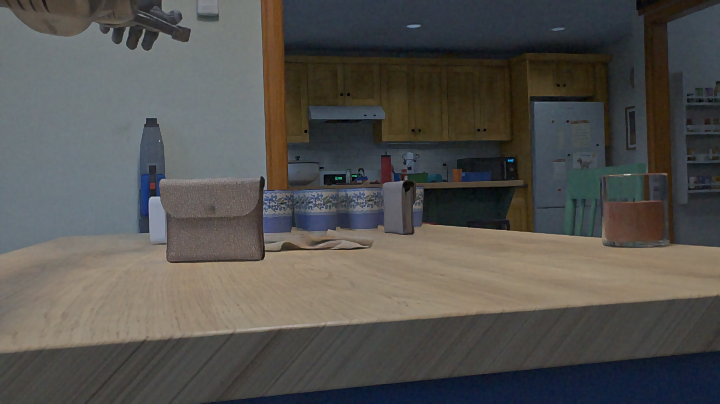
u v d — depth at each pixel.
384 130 7.275
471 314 0.434
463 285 0.559
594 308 0.455
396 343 0.421
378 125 7.387
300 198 1.624
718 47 5.507
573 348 0.451
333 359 0.411
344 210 1.640
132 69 2.272
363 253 0.915
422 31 6.744
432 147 7.752
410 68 7.351
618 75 7.439
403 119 7.336
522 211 7.360
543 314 0.446
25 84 2.192
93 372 0.378
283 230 1.508
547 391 0.491
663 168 5.247
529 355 0.443
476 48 7.612
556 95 7.480
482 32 6.871
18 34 2.188
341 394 0.453
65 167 2.219
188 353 0.390
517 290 0.520
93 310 0.490
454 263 0.741
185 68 2.314
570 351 0.451
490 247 0.947
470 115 7.528
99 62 2.247
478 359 0.435
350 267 0.734
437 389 0.470
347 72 7.178
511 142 7.677
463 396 0.475
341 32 6.677
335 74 7.155
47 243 1.451
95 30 2.245
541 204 7.239
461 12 6.093
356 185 4.813
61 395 0.374
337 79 7.152
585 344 0.453
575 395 0.496
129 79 2.270
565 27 6.753
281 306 0.479
